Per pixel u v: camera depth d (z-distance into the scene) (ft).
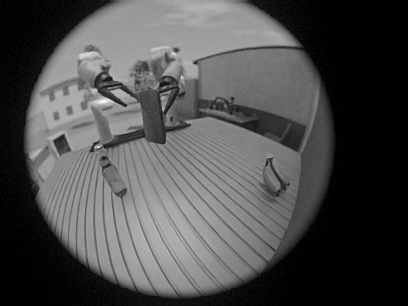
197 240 0.602
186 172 1.374
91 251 0.357
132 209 0.864
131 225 0.705
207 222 0.754
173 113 2.734
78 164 1.444
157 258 0.479
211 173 1.327
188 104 14.484
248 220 0.675
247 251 0.418
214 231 0.678
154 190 1.153
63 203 0.668
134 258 0.431
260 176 1.148
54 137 3.860
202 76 11.143
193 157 1.734
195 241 0.596
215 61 8.675
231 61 7.182
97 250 0.405
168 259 0.459
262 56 4.617
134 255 0.455
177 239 0.620
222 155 1.683
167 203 0.957
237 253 0.433
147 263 0.411
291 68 3.176
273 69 4.408
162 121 0.939
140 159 1.725
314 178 0.446
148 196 1.030
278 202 0.733
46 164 4.904
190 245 0.567
